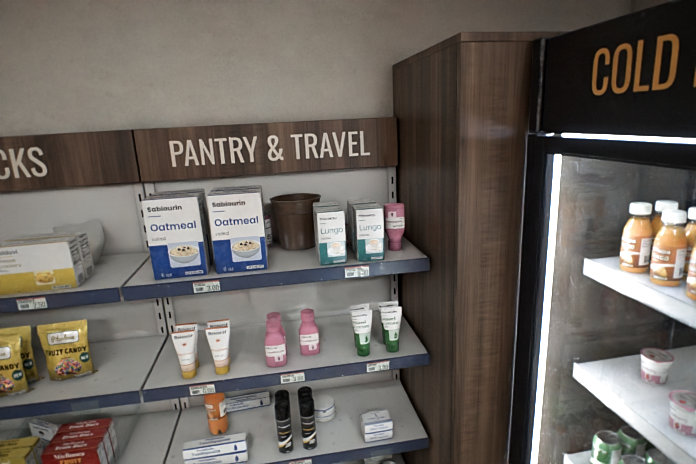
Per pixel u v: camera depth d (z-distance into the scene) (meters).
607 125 0.771
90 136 1.305
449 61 1.017
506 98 0.997
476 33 0.950
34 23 1.284
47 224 1.377
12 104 1.326
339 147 1.441
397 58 1.489
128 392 1.188
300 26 1.413
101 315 1.476
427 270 1.252
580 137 0.838
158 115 1.405
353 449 1.362
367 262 1.234
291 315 1.593
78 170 1.322
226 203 1.148
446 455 1.278
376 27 1.453
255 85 1.433
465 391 1.174
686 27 0.605
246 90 1.432
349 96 1.493
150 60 1.362
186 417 1.551
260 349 1.393
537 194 0.975
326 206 1.271
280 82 1.444
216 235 1.165
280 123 1.391
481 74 0.973
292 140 1.410
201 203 1.186
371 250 1.235
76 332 1.249
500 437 1.234
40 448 1.275
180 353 1.229
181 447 1.404
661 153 0.648
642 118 0.695
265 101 1.451
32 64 1.309
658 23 0.649
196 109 1.420
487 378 1.176
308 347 1.334
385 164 1.481
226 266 1.189
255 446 1.396
